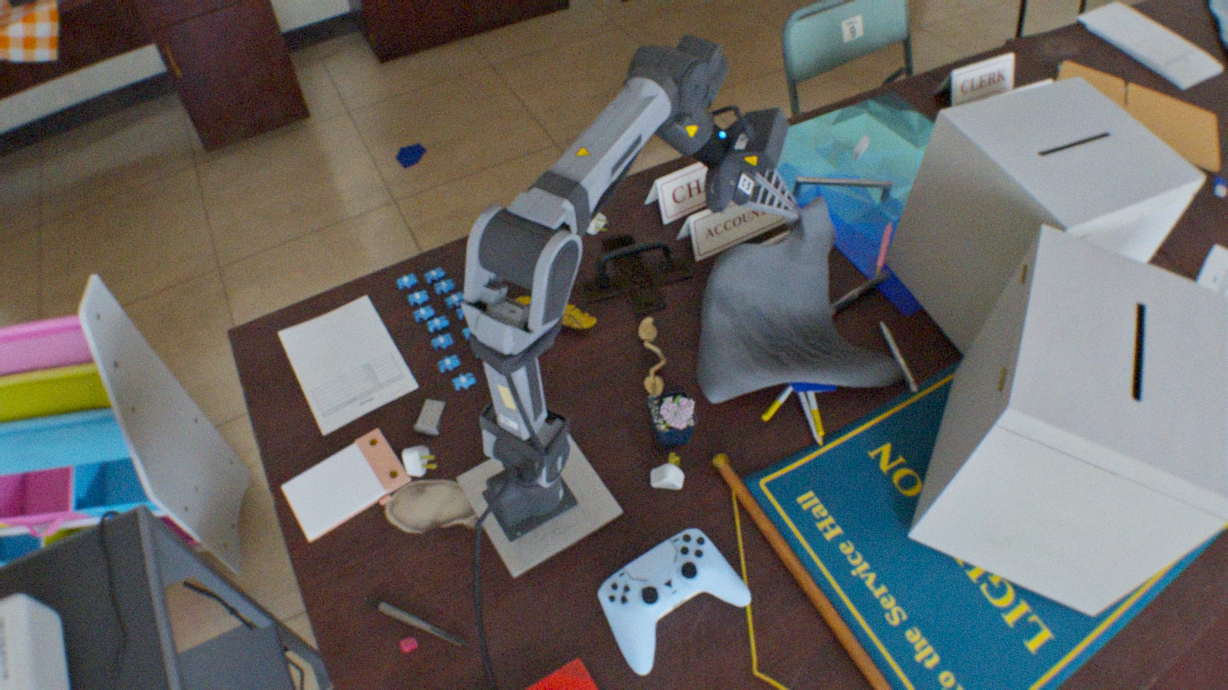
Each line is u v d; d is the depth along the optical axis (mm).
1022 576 847
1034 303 754
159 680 755
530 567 890
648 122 724
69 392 1279
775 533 901
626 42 3035
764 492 947
